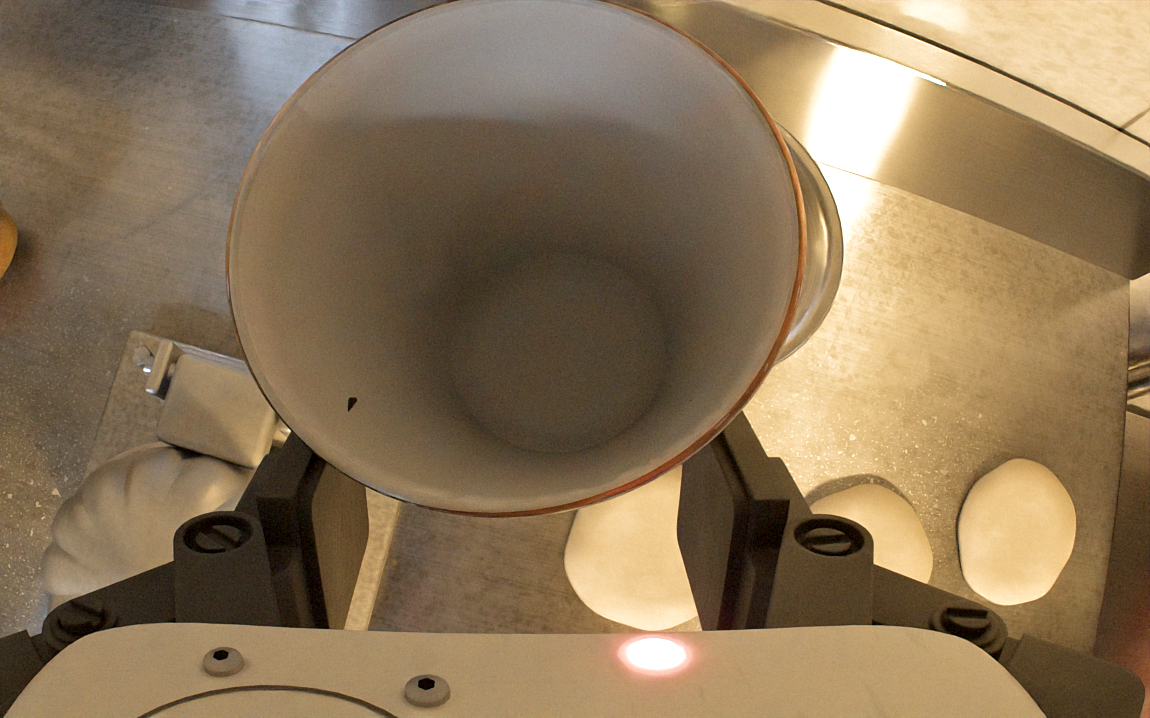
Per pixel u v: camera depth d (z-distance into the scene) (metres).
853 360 0.406
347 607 0.133
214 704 0.065
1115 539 0.662
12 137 0.379
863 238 0.423
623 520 0.370
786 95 0.379
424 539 0.362
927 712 0.066
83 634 0.089
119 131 0.387
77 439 0.350
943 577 0.386
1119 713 0.080
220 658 0.070
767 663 0.074
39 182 0.376
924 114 0.361
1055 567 0.392
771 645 0.077
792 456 0.391
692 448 0.113
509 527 0.368
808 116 0.391
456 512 0.114
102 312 0.366
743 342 0.132
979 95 0.337
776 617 0.092
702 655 0.076
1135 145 0.347
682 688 0.070
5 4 0.397
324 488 0.120
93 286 0.368
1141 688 0.084
